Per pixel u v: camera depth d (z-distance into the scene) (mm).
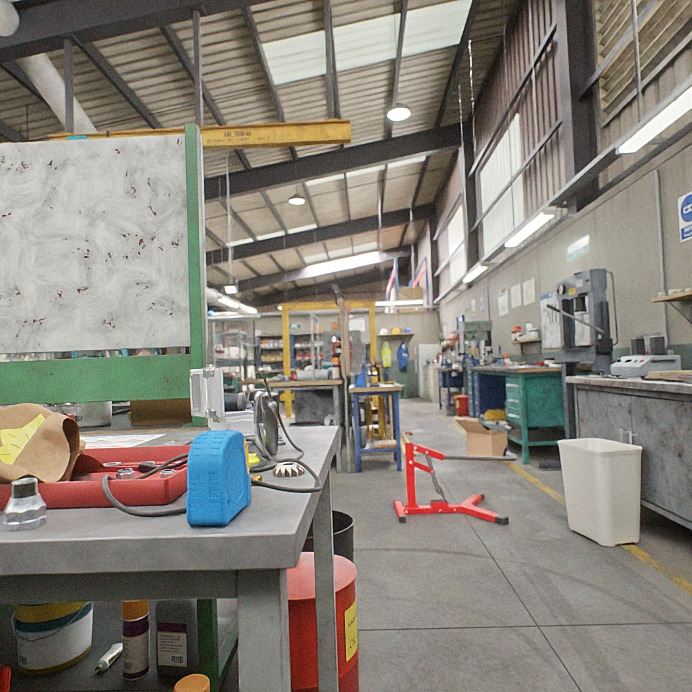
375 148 10034
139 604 1264
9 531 437
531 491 3596
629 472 2520
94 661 1336
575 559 2367
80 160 1251
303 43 6882
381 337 13540
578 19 4950
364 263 20018
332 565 1025
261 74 7353
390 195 14063
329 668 1017
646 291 3651
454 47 7687
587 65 4896
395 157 10015
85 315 1236
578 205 4882
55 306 1239
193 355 1193
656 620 1801
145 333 1230
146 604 1283
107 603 1671
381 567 2361
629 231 3848
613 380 2805
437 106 9486
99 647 1404
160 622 1267
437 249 14832
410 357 13503
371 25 6787
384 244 19941
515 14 6822
